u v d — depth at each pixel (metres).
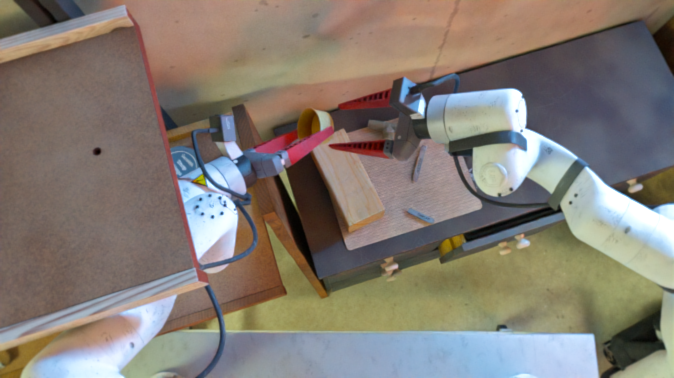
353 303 1.932
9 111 0.643
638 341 1.753
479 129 0.762
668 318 0.738
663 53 1.424
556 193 0.819
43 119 0.640
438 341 1.216
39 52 0.663
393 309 1.927
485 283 1.950
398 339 1.217
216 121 0.837
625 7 1.261
